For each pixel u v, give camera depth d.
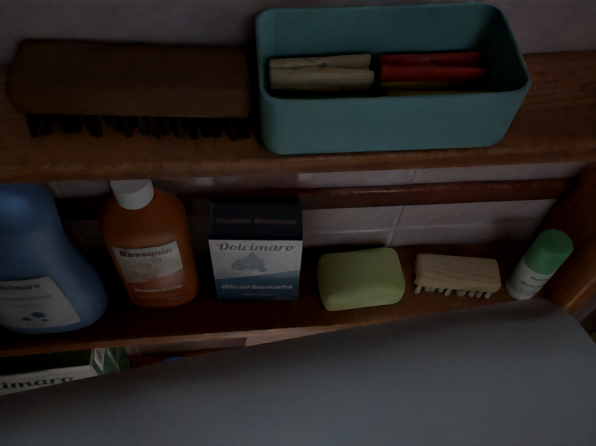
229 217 0.573
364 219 0.664
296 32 0.424
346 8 0.412
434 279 0.658
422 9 0.418
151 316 0.655
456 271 0.663
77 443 0.218
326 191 0.601
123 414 0.226
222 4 0.415
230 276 0.620
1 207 0.473
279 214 0.577
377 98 0.365
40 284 0.556
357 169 0.421
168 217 0.531
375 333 0.258
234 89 0.379
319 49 0.439
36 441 0.219
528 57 0.472
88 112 0.384
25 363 0.697
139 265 0.572
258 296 0.660
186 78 0.381
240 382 0.235
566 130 0.431
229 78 0.384
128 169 0.400
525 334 0.252
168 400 0.230
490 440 0.224
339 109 0.369
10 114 0.415
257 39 0.390
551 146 0.422
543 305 0.271
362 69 0.437
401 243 0.717
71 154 0.399
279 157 0.406
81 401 0.233
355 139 0.395
